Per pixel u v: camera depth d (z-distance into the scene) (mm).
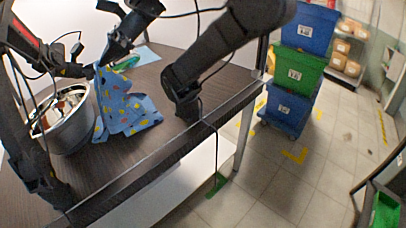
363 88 1878
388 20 1030
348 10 1580
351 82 1719
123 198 277
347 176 867
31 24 457
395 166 522
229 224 779
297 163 1052
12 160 129
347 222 600
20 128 149
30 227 142
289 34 821
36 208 185
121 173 288
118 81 359
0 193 162
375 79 1728
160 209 670
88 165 298
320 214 715
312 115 1452
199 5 624
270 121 1244
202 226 780
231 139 1295
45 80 684
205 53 233
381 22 1171
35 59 231
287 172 1007
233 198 909
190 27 743
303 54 786
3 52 111
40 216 174
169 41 939
